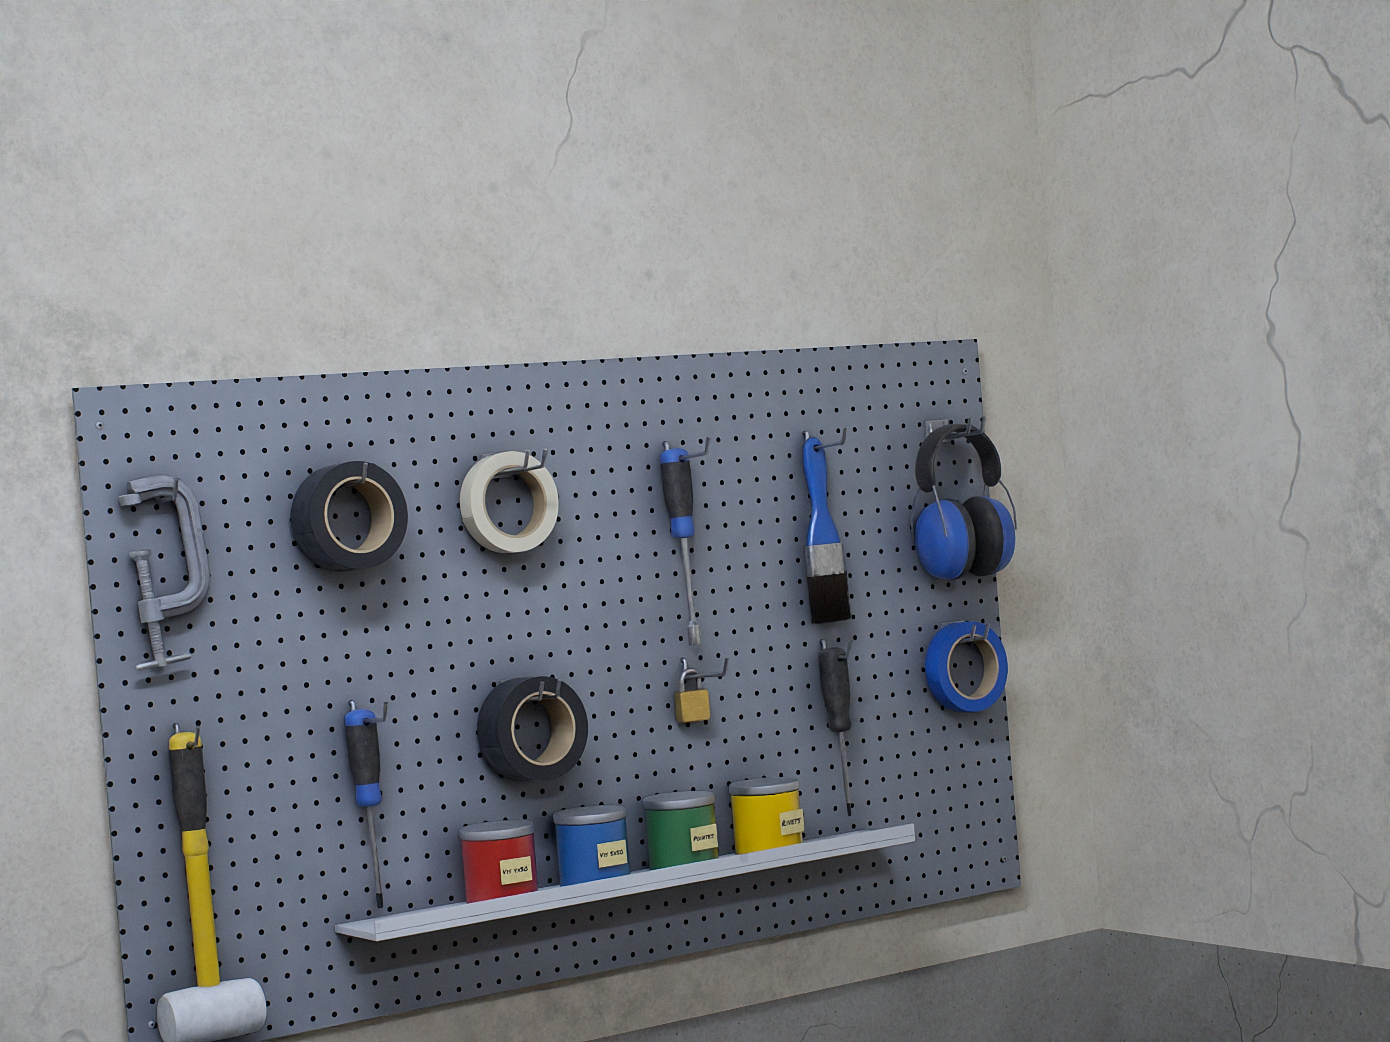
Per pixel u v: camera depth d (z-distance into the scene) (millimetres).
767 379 3229
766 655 3216
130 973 2762
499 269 3056
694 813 3044
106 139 2801
